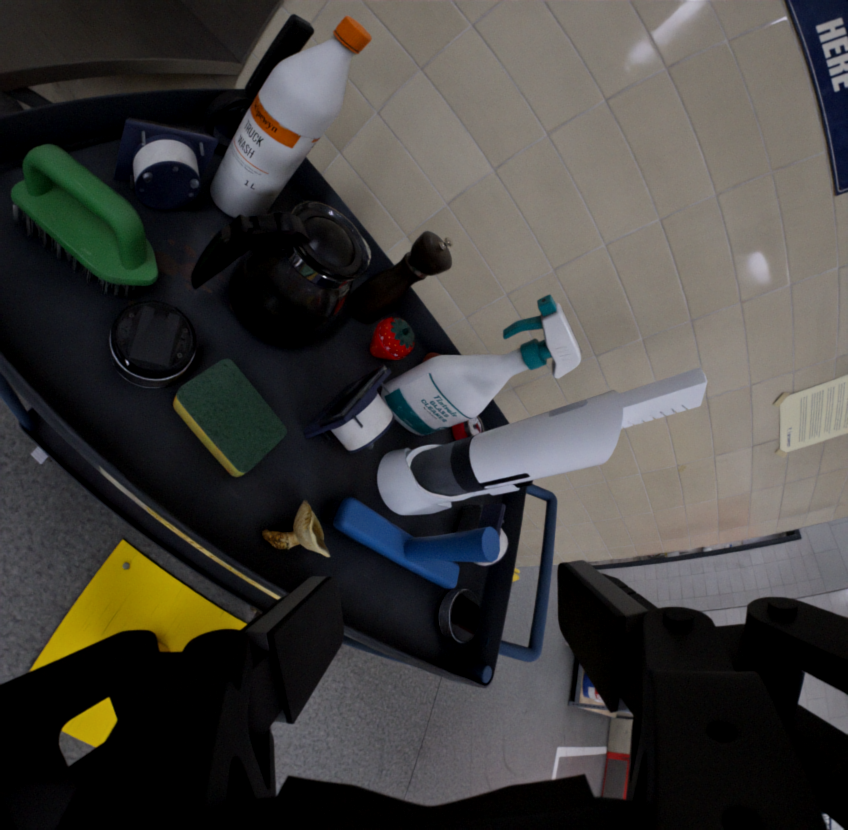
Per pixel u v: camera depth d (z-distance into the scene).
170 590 0.699
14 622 0.388
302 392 0.365
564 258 0.558
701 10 0.198
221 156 0.328
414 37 0.344
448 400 0.415
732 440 0.692
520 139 0.433
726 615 1.770
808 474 0.656
